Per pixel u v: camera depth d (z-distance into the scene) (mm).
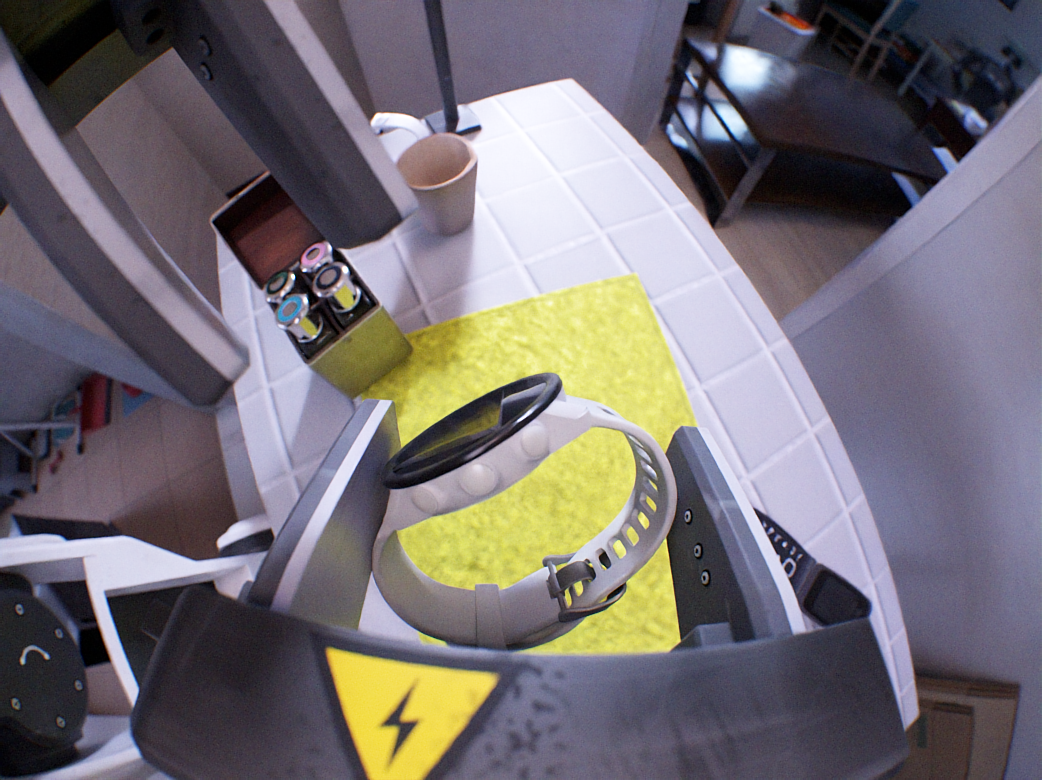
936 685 503
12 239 249
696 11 1590
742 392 357
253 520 385
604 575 95
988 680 364
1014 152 194
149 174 695
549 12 782
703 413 352
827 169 1165
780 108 865
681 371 361
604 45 871
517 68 990
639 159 429
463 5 767
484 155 429
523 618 95
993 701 308
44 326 408
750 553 61
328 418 351
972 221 337
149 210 697
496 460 69
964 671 454
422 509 71
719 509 71
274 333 373
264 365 364
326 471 70
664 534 89
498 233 399
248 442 344
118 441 1058
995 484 412
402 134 443
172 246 800
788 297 1186
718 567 66
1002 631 358
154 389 806
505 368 358
